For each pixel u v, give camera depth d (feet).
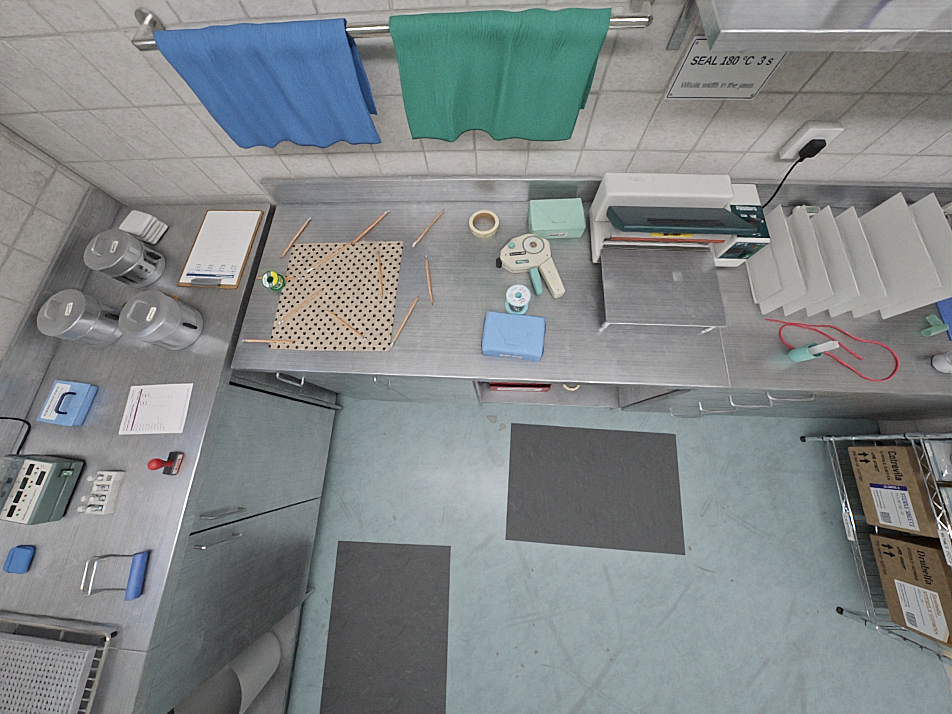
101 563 2.533
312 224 3.414
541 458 5.370
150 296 2.784
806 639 4.442
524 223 3.267
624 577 4.809
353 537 5.179
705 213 2.581
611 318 2.703
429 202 3.411
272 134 2.480
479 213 3.257
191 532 2.786
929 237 2.455
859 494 4.485
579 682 4.456
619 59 2.107
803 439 5.198
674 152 2.755
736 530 4.903
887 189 2.876
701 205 2.726
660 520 4.994
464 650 4.645
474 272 3.130
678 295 2.732
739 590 4.668
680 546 4.872
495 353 2.763
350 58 1.925
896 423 4.973
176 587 2.568
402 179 3.148
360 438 5.643
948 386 2.577
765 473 5.115
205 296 3.227
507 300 3.013
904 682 4.230
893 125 2.389
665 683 4.394
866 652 4.354
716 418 5.411
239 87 2.123
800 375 2.674
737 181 2.936
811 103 2.282
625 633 4.597
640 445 5.342
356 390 4.456
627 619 4.647
